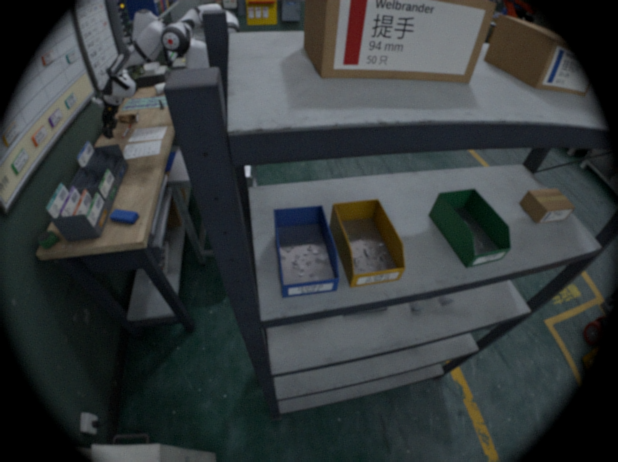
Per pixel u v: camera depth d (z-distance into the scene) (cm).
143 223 108.4
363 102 27.1
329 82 30.5
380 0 25.9
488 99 30.4
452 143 27.4
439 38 29.3
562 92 37.3
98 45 151.2
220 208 27.6
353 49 29.3
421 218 67.7
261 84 29.4
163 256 174.2
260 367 67.4
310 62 35.4
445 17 27.6
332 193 72.8
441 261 58.8
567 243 63.8
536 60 34.3
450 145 27.5
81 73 133.5
